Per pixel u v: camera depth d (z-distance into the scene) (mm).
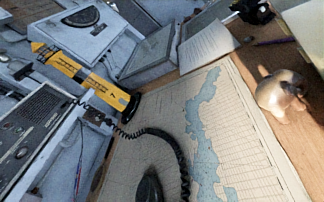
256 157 213
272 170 191
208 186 234
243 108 276
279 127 219
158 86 628
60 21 720
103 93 588
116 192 383
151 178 300
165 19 2073
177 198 258
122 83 838
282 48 304
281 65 281
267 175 192
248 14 400
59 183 501
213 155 260
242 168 217
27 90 556
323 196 152
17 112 359
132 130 536
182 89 470
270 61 304
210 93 366
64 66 538
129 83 817
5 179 280
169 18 2043
